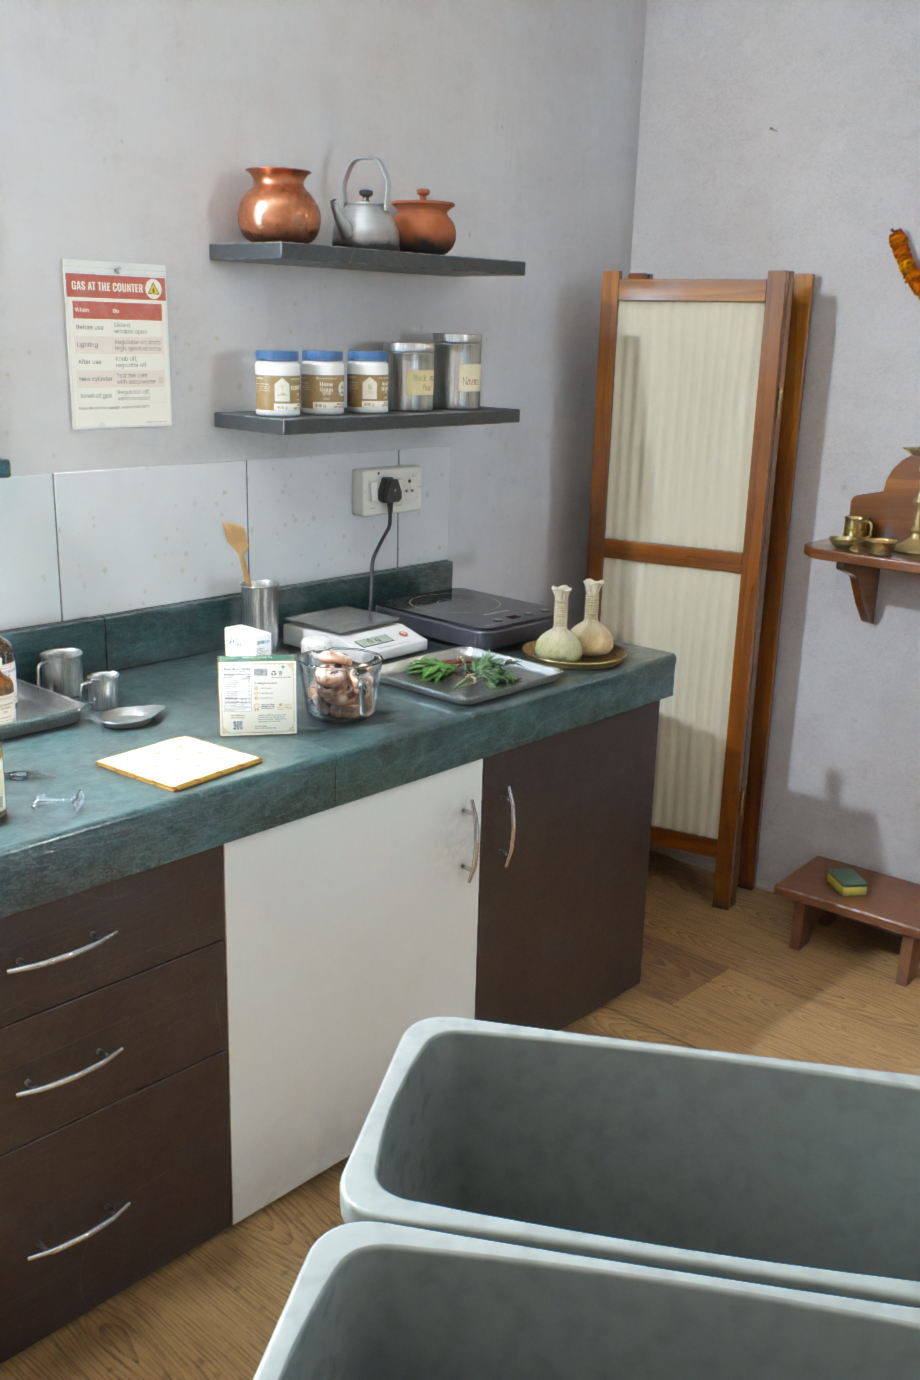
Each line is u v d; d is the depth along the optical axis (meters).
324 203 2.689
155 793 1.878
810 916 3.219
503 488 3.291
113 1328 1.960
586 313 3.390
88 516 2.430
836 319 3.119
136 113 2.339
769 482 3.126
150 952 1.905
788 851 3.485
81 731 2.150
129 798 1.856
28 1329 1.885
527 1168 1.169
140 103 2.341
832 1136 1.105
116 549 2.489
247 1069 2.103
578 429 3.466
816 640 3.312
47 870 1.725
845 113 3.015
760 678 3.390
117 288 2.371
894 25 2.905
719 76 3.212
